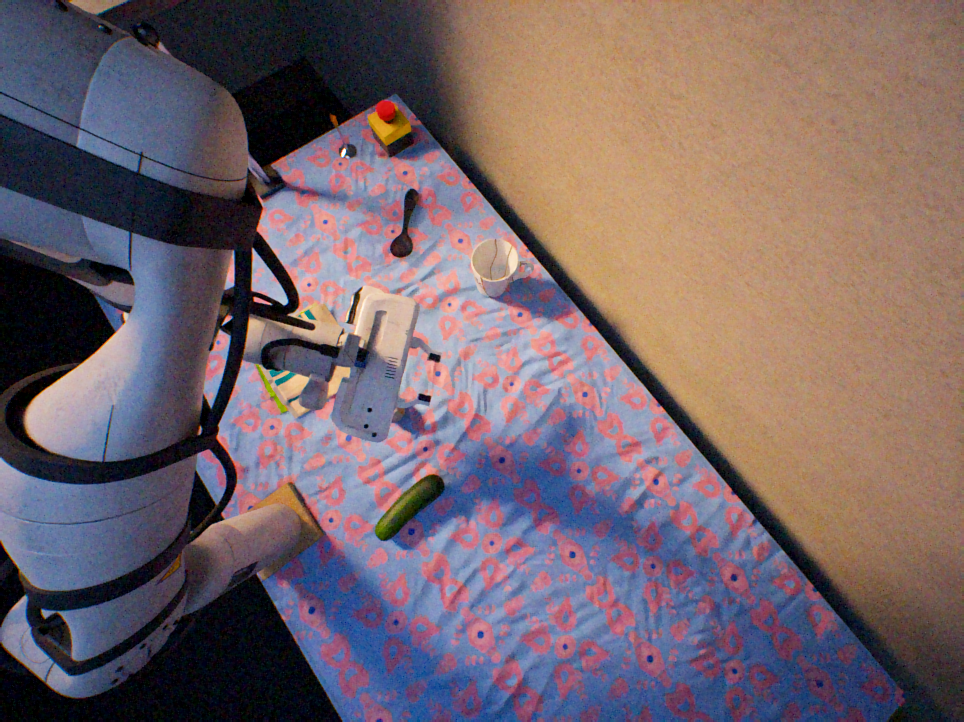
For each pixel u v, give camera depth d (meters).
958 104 0.253
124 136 0.114
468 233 0.738
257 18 1.490
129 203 0.121
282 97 1.654
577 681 0.576
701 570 0.616
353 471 0.635
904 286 0.341
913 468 0.441
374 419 0.434
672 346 0.695
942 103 0.259
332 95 1.679
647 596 0.605
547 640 0.587
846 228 0.351
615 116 0.491
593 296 0.828
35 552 0.196
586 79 0.493
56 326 1.417
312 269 0.712
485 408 0.664
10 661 0.283
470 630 0.588
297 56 1.689
